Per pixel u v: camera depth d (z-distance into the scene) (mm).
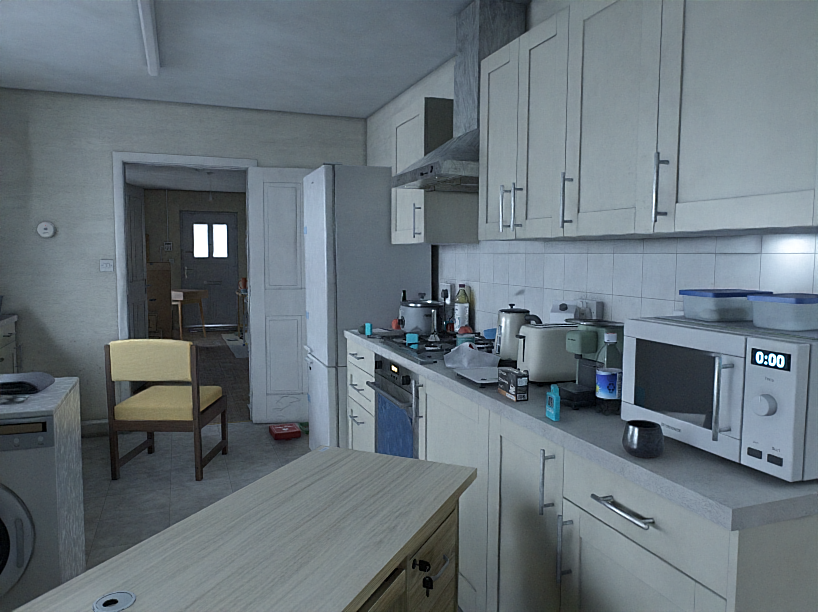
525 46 2150
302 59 3509
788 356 1134
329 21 2933
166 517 3125
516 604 1806
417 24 2966
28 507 1952
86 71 3763
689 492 1140
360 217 3512
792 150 1238
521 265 2809
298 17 2885
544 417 1639
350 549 1234
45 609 1022
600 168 1798
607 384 1650
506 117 2298
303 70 3720
